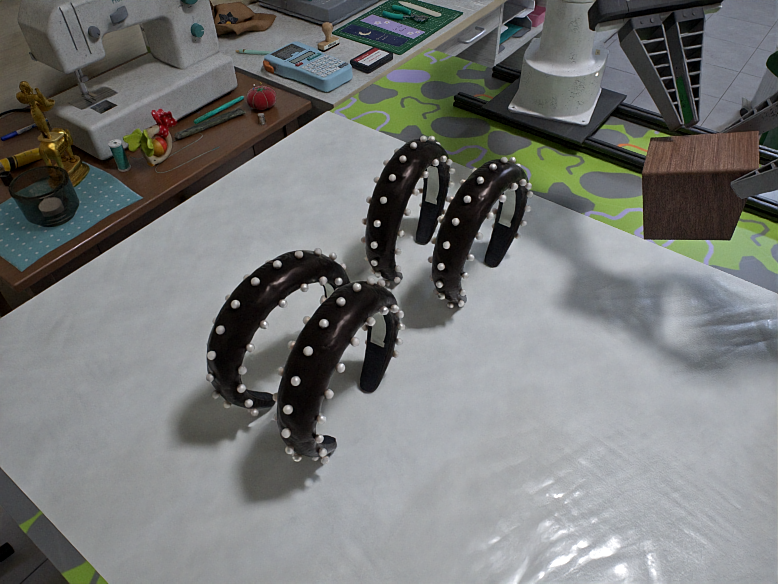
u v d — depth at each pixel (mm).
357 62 1414
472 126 1008
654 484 570
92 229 1037
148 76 1243
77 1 1032
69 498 569
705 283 750
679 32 613
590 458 589
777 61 1799
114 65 1471
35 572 1370
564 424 616
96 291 756
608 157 927
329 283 612
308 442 516
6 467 592
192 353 686
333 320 501
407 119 1027
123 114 1153
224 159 1193
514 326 706
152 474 585
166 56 1263
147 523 552
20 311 734
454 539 537
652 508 554
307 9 1583
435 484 573
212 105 1319
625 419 619
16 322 722
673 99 616
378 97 1079
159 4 1152
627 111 1001
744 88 2828
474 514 553
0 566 1381
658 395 638
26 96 1004
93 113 1144
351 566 523
